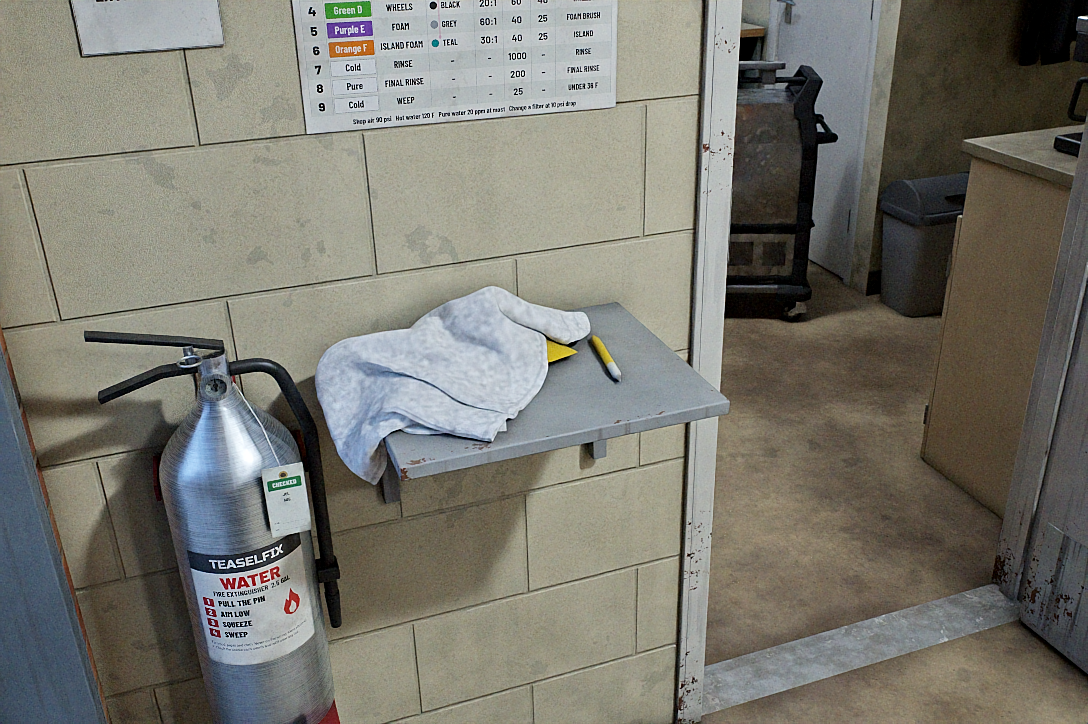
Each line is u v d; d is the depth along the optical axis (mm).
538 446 1196
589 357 1388
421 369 1271
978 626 2230
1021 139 2474
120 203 1262
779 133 3471
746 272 3689
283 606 1351
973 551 2474
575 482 1678
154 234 1290
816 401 3179
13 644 1298
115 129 1226
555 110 1404
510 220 1450
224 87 1249
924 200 3554
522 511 1665
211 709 1448
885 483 2753
